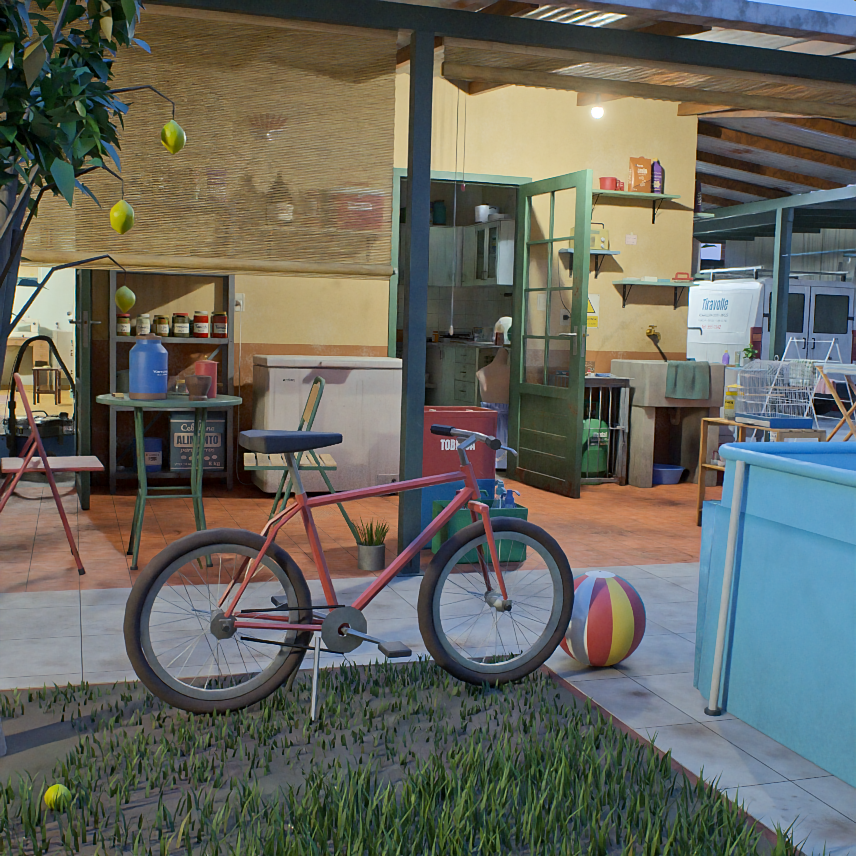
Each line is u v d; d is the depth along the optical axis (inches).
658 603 168.56
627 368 299.82
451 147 290.40
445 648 123.82
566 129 299.78
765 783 101.40
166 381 180.38
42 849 84.76
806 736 107.37
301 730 111.62
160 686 111.91
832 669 104.17
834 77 199.66
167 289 271.82
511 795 91.61
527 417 294.61
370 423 264.06
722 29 200.26
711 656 123.71
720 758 107.20
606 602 131.04
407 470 181.60
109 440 270.44
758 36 204.72
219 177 170.23
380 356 290.03
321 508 247.60
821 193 381.59
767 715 113.46
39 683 123.72
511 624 154.35
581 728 114.31
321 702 120.11
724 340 566.16
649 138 307.59
